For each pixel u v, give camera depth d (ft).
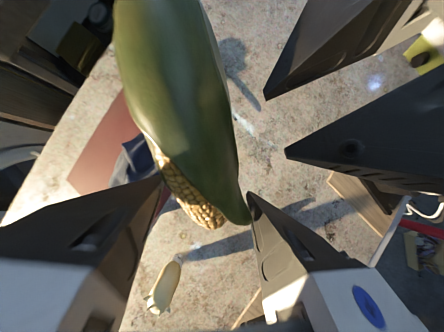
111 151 1.063
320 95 1.116
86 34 1.766
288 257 0.170
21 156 1.678
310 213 1.095
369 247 1.099
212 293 1.068
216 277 1.071
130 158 0.928
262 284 0.210
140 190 0.203
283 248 0.182
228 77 1.103
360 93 1.124
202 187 0.207
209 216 0.253
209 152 0.197
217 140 0.205
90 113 1.077
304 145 0.168
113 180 1.003
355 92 1.123
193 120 0.176
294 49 0.178
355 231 1.099
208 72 0.178
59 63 1.875
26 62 1.023
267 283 0.198
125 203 0.164
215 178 0.211
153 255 1.065
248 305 1.055
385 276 3.564
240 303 1.070
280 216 0.248
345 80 1.124
